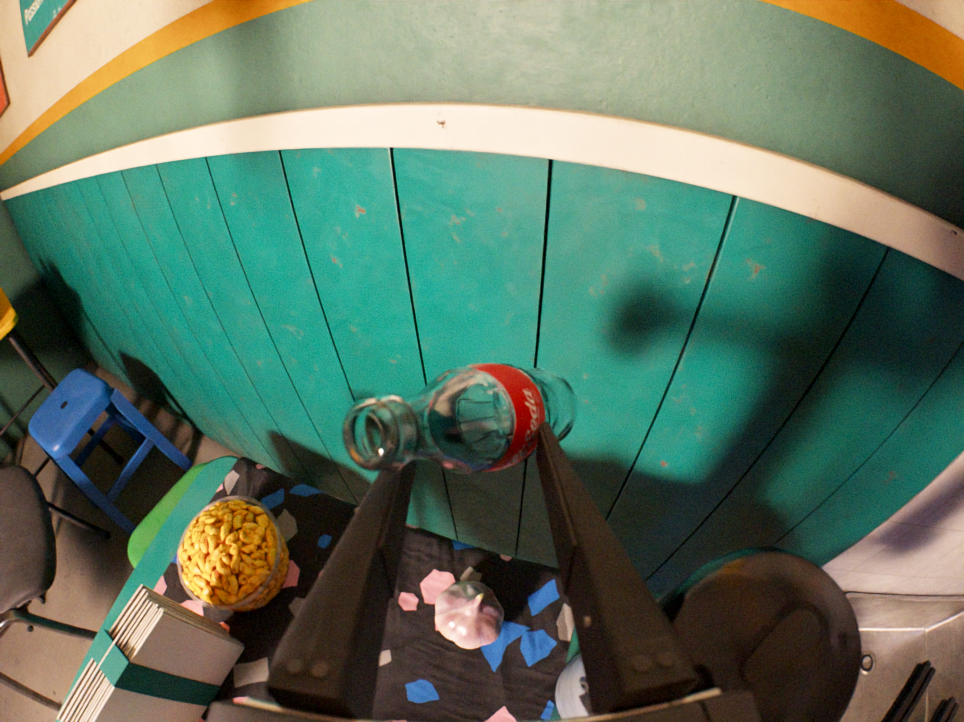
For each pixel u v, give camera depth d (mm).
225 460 416
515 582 334
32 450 1118
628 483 565
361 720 66
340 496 1060
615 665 73
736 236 294
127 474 927
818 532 503
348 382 641
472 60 280
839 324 301
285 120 344
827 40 175
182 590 297
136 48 329
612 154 282
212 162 419
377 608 100
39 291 1194
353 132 335
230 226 487
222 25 296
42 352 1262
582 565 105
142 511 1029
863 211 227
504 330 450
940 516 393
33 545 483
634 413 467
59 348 1361
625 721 56
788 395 372
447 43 275
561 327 421
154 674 172
